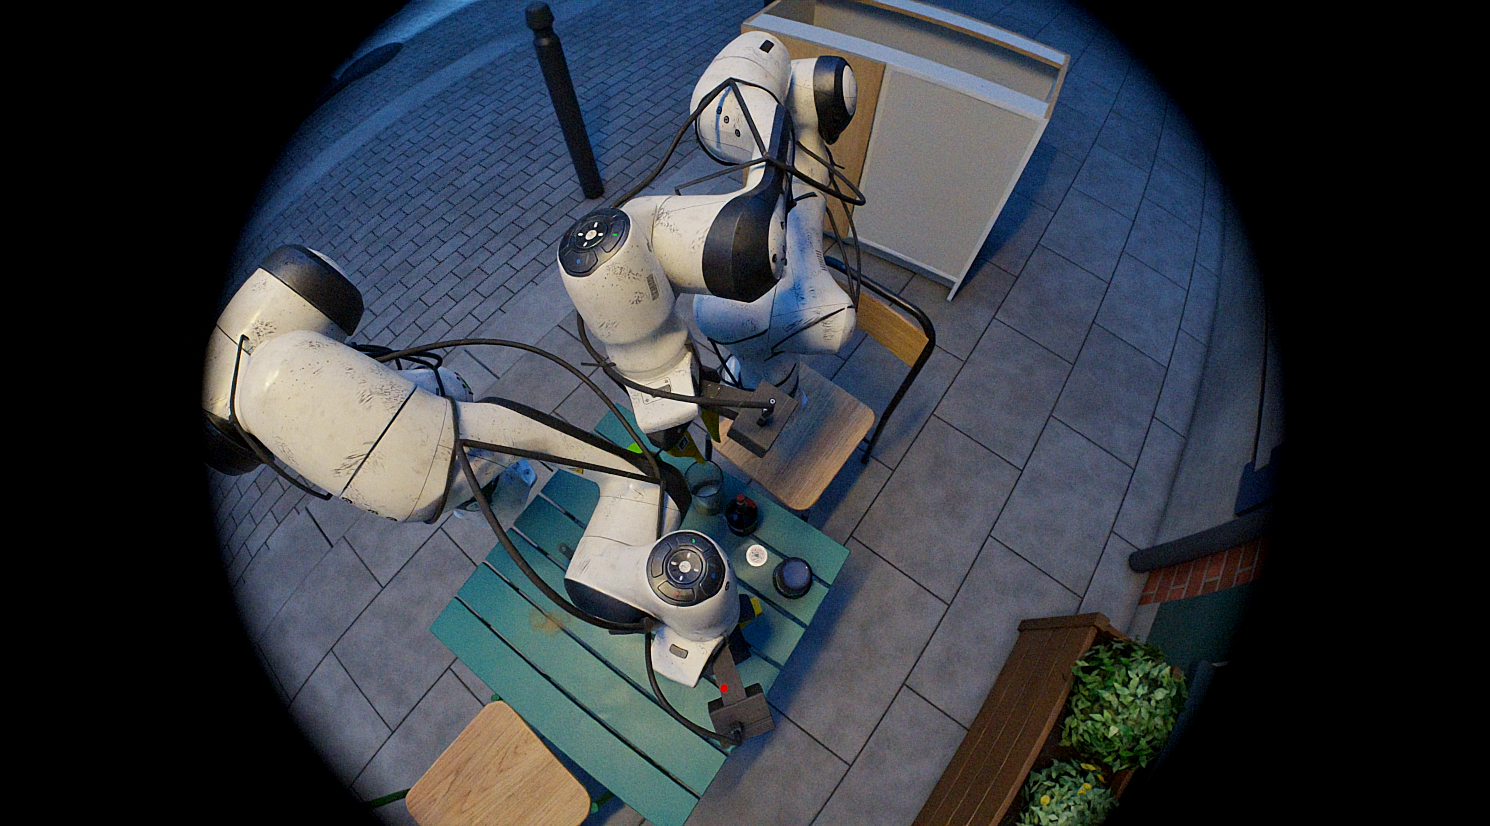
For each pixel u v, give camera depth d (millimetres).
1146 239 2256
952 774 1253
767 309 687
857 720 1396
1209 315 2050
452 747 980
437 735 1365
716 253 414
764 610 869
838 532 1643
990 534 1632
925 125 1493
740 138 513
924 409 1839
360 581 1567
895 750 1356
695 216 421
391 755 1327
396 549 1619
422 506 347
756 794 1312
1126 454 1750
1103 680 999
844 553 911
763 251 414
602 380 1906
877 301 1078
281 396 282
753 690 530
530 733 1000
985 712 1334
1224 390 1656
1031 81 1616
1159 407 1836
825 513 1671
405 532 1646
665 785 748
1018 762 1030
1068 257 2183
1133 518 1642
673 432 557
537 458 393
